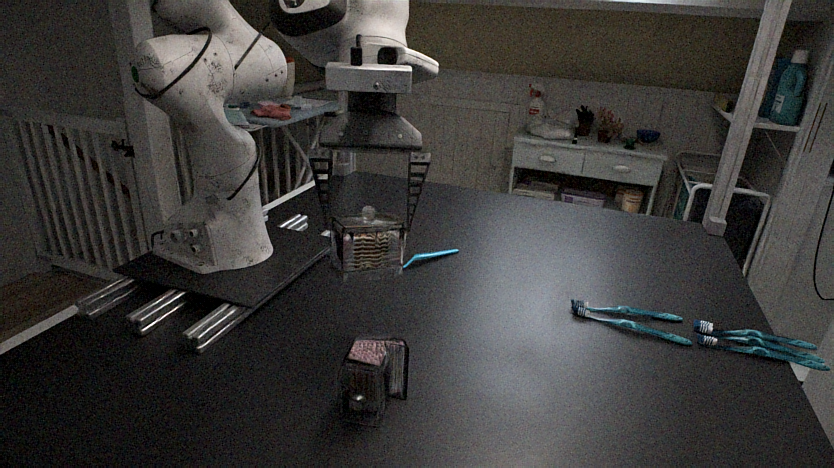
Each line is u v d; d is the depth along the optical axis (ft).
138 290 2.872
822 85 6.181
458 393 2.238
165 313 2.636
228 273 2.903
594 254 3.664
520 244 3.768
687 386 2.347
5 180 8.008
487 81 10.349
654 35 8.048
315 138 9.179
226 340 2.515
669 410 2.193
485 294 3.058
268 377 2.276
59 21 8.331
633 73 9.081
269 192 13.210
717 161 9.385
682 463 1.924
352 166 5.289
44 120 7.218
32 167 7.731
